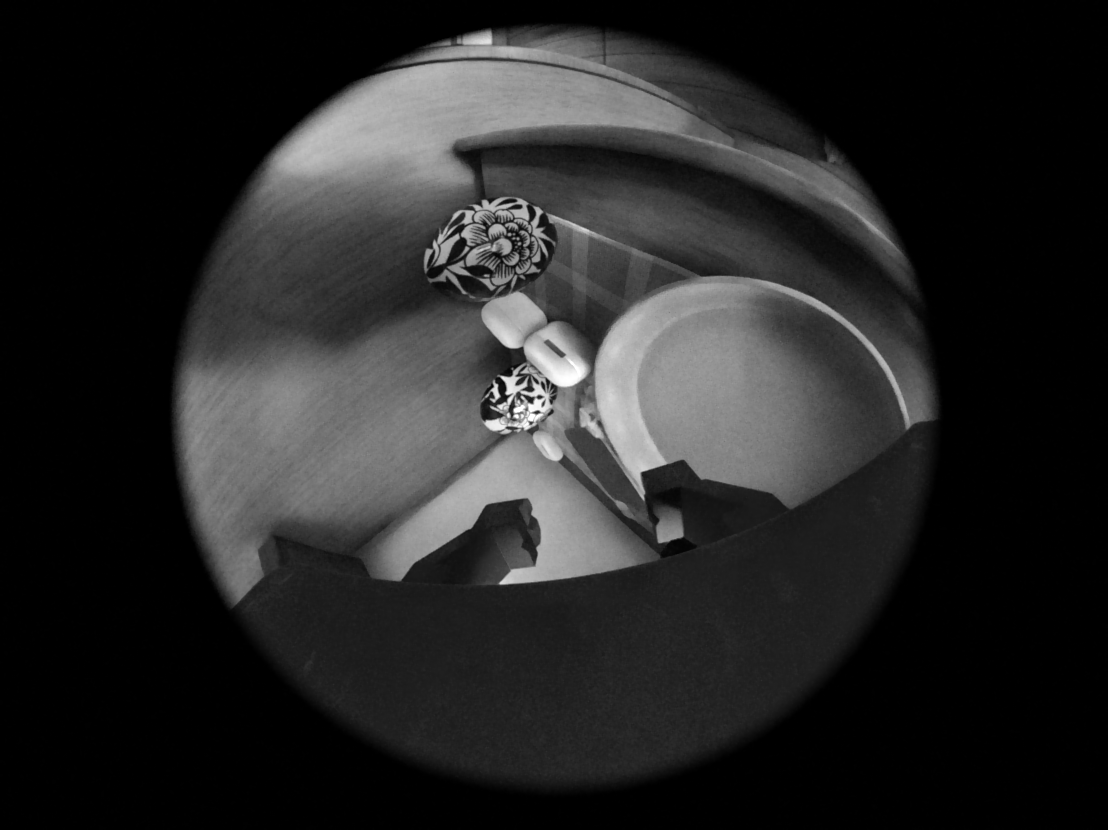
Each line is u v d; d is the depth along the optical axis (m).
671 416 0.181
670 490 0.065
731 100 0.264
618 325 0.139
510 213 0.119
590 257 0.155
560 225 0.153
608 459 0.297
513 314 0.219
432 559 0.058
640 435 0.217
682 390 0.159
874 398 0.058
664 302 0.117
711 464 0.175
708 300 0.106
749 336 0.104
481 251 0.119
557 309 0.217
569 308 0.204
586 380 0.251
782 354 0.094
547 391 0.264
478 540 0.068
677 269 0.117
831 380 0.078
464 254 0.118
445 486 0.464
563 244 0.163
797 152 0.258
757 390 0.116
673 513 0.066
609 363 0.174
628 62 0.315
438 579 0.050
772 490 0.137
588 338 0.204
